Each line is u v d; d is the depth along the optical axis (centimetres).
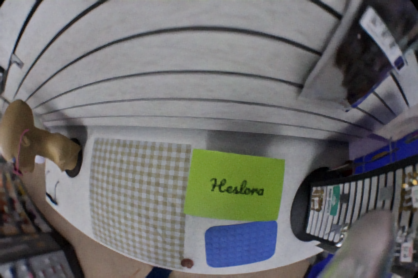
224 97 25.7
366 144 43.4
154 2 8.3
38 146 19.7
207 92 24.6
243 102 27.5
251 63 17.0
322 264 69.8
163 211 38.8
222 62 17.5
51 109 27.0
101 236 34.9
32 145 16.0
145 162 42.6
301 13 7.4
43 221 82.1
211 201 23.3
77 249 94.8
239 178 24.2
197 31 13.0
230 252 34.8
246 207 22.9
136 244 35.3
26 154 12.6
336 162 41.0
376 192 9.6
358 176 16.6
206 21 11.4
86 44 11.0
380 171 9.5
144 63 17.6
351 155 68.8
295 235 34.2
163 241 36.1
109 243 34.4
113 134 45.2
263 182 23.9
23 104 9.9
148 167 42.2
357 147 50.2
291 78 18.1
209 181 24.2
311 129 34.1
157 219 38.1
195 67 18.8
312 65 14.3
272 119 31.9
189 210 23.0
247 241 35.7
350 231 6.0
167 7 9.2
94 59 14.5
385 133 24.8
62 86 18.1
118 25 10.1
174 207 39.1
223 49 15.3
